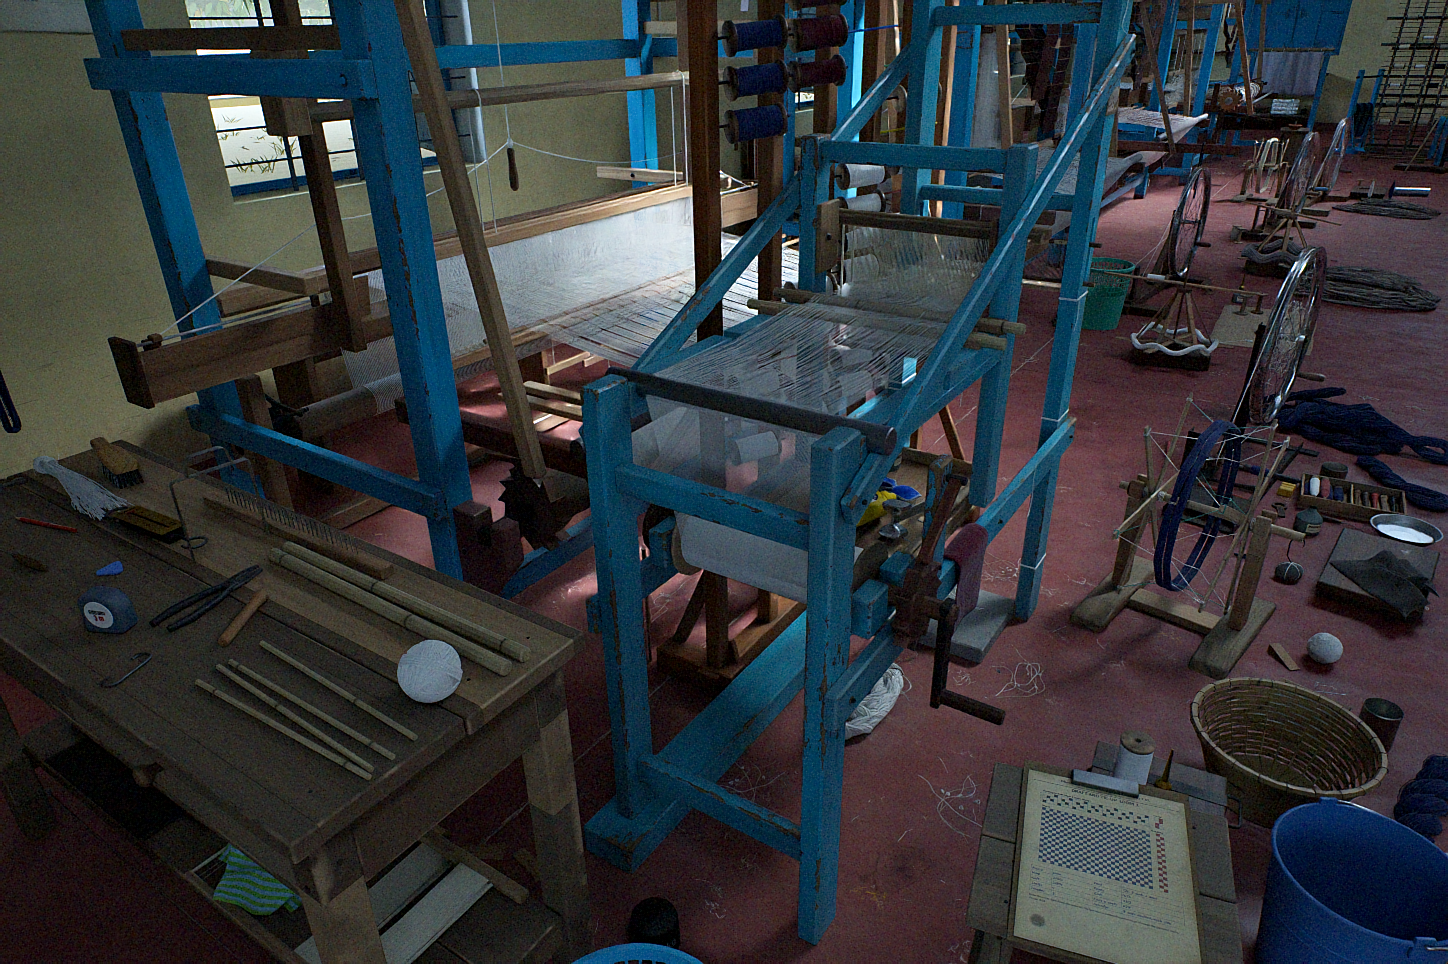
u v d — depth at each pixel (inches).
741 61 219.69
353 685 47.72
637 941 65.10
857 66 129.49
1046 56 199.29
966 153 67.08
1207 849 49.16
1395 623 100.31
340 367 149.39
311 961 55.93
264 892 60.51
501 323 74.33
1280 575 108.17
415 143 73.43
